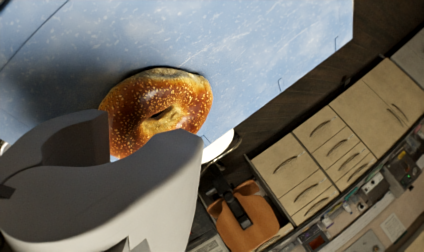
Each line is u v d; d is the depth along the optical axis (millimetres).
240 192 2011
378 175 2420
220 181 1839
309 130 2588
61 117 147
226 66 262
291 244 2487
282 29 262
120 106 200
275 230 1612
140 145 232
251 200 1776
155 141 139
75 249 76
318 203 2236
